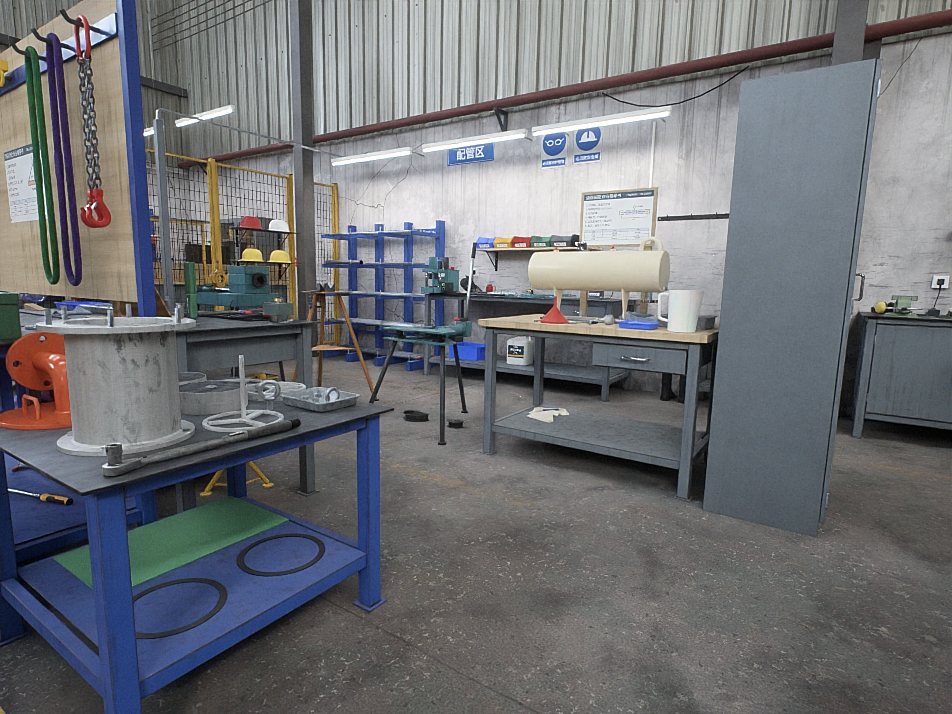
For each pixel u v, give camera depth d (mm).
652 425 3116
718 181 4481
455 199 5985
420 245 6337
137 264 1771
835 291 2025
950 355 3274
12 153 2293
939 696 1327
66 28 1882
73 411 1149
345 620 1574
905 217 3831
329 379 5258
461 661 1415
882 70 3812
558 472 2828
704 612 1647
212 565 1522
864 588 1796
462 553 1972
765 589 1778
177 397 1257
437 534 2115
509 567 1882
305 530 1743
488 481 2682
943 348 3289
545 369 5013
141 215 1747
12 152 2292
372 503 1590
